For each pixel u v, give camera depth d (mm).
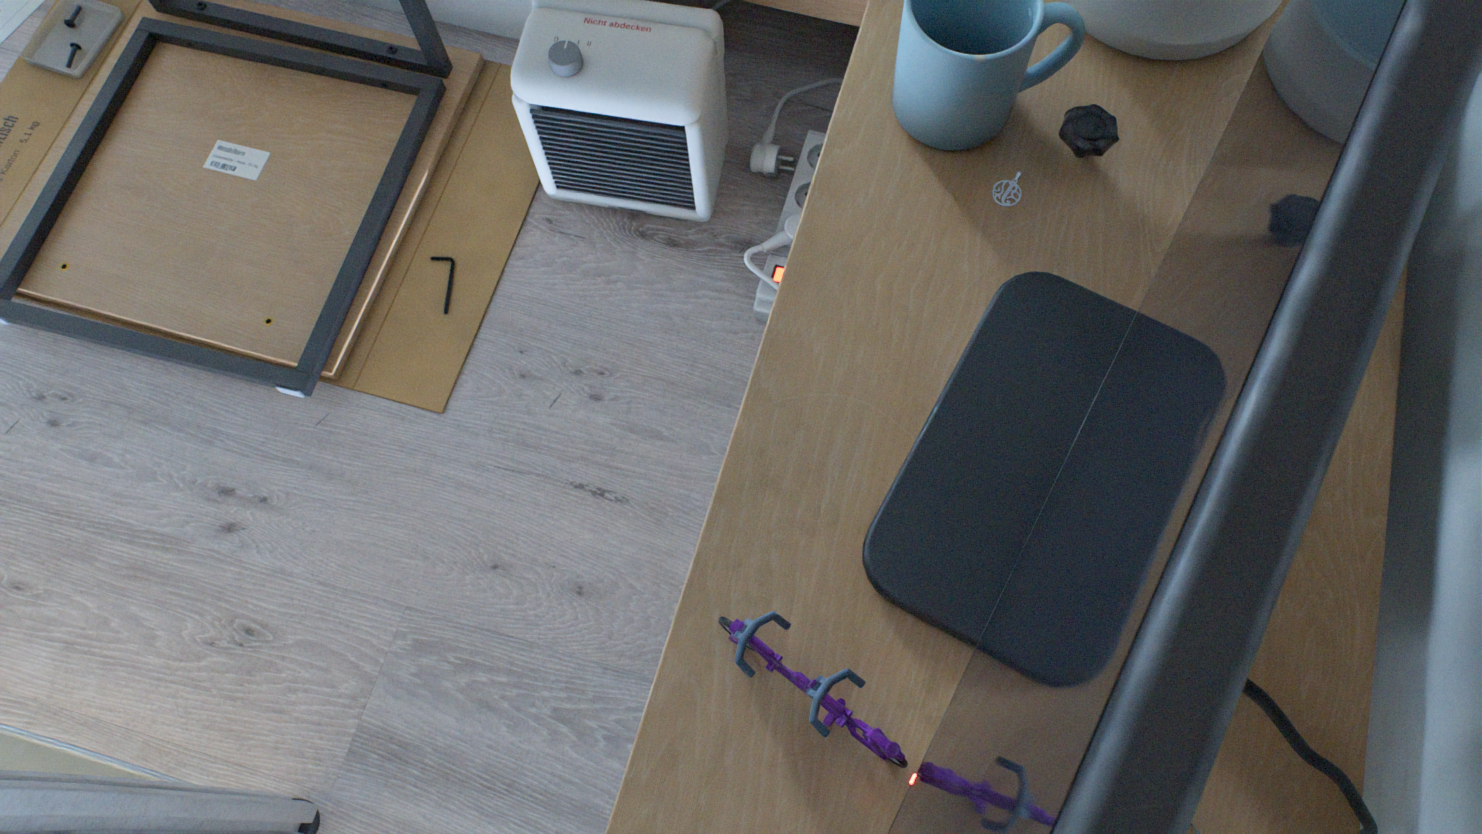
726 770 581
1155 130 724
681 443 1199
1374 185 232
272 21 1359
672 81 1092
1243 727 586
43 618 1136
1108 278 685
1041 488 622
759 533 627
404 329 1246
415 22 1257
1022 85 710
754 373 664
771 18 1409
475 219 1298
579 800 1067
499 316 1258
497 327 1253
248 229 1275
